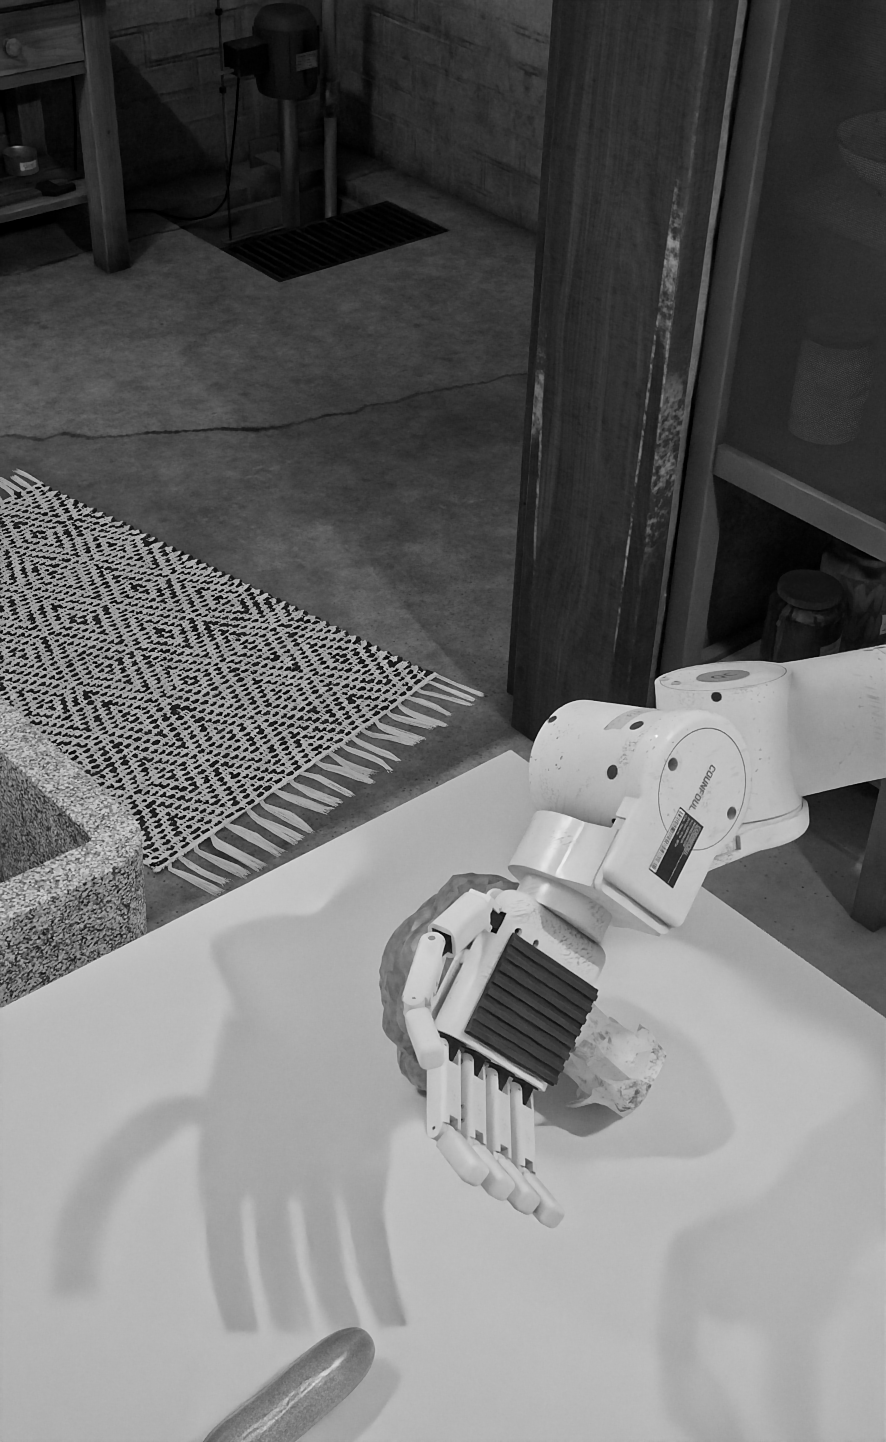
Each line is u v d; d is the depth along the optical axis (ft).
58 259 13.283
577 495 7.783
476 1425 3.030
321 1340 3.062
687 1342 3.165
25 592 9.690
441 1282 3.247
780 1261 3.304
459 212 14.223
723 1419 3.053
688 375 7.189
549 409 7.709
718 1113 3.576
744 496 7.976
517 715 8.780
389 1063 3.658
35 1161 3.444
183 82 14.250
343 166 14.950
